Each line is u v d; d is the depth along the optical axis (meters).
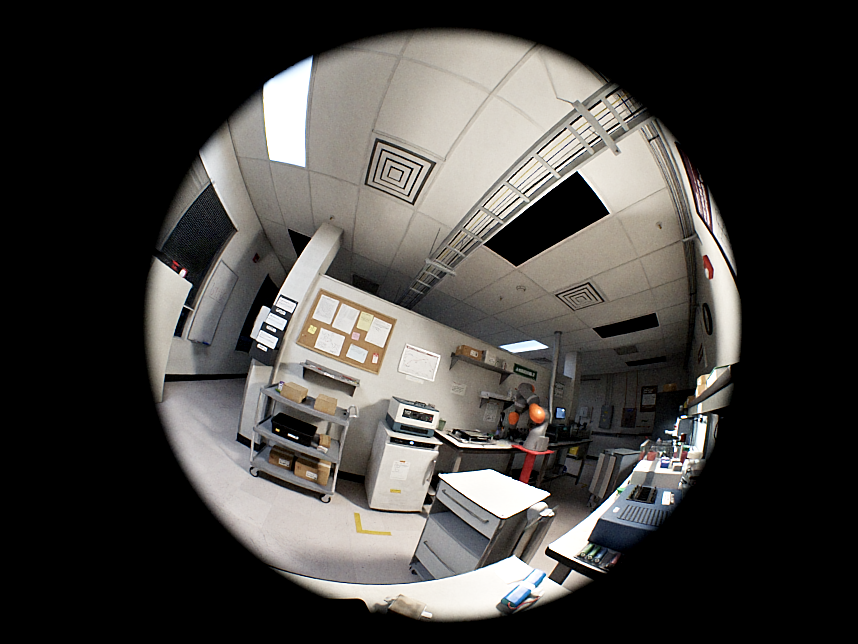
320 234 1.899
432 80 0.514
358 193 1.499
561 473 2.442
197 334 1.264
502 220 1.060
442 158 1.075
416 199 1.494
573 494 1.825
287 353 1.615
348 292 2.032
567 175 0.635
